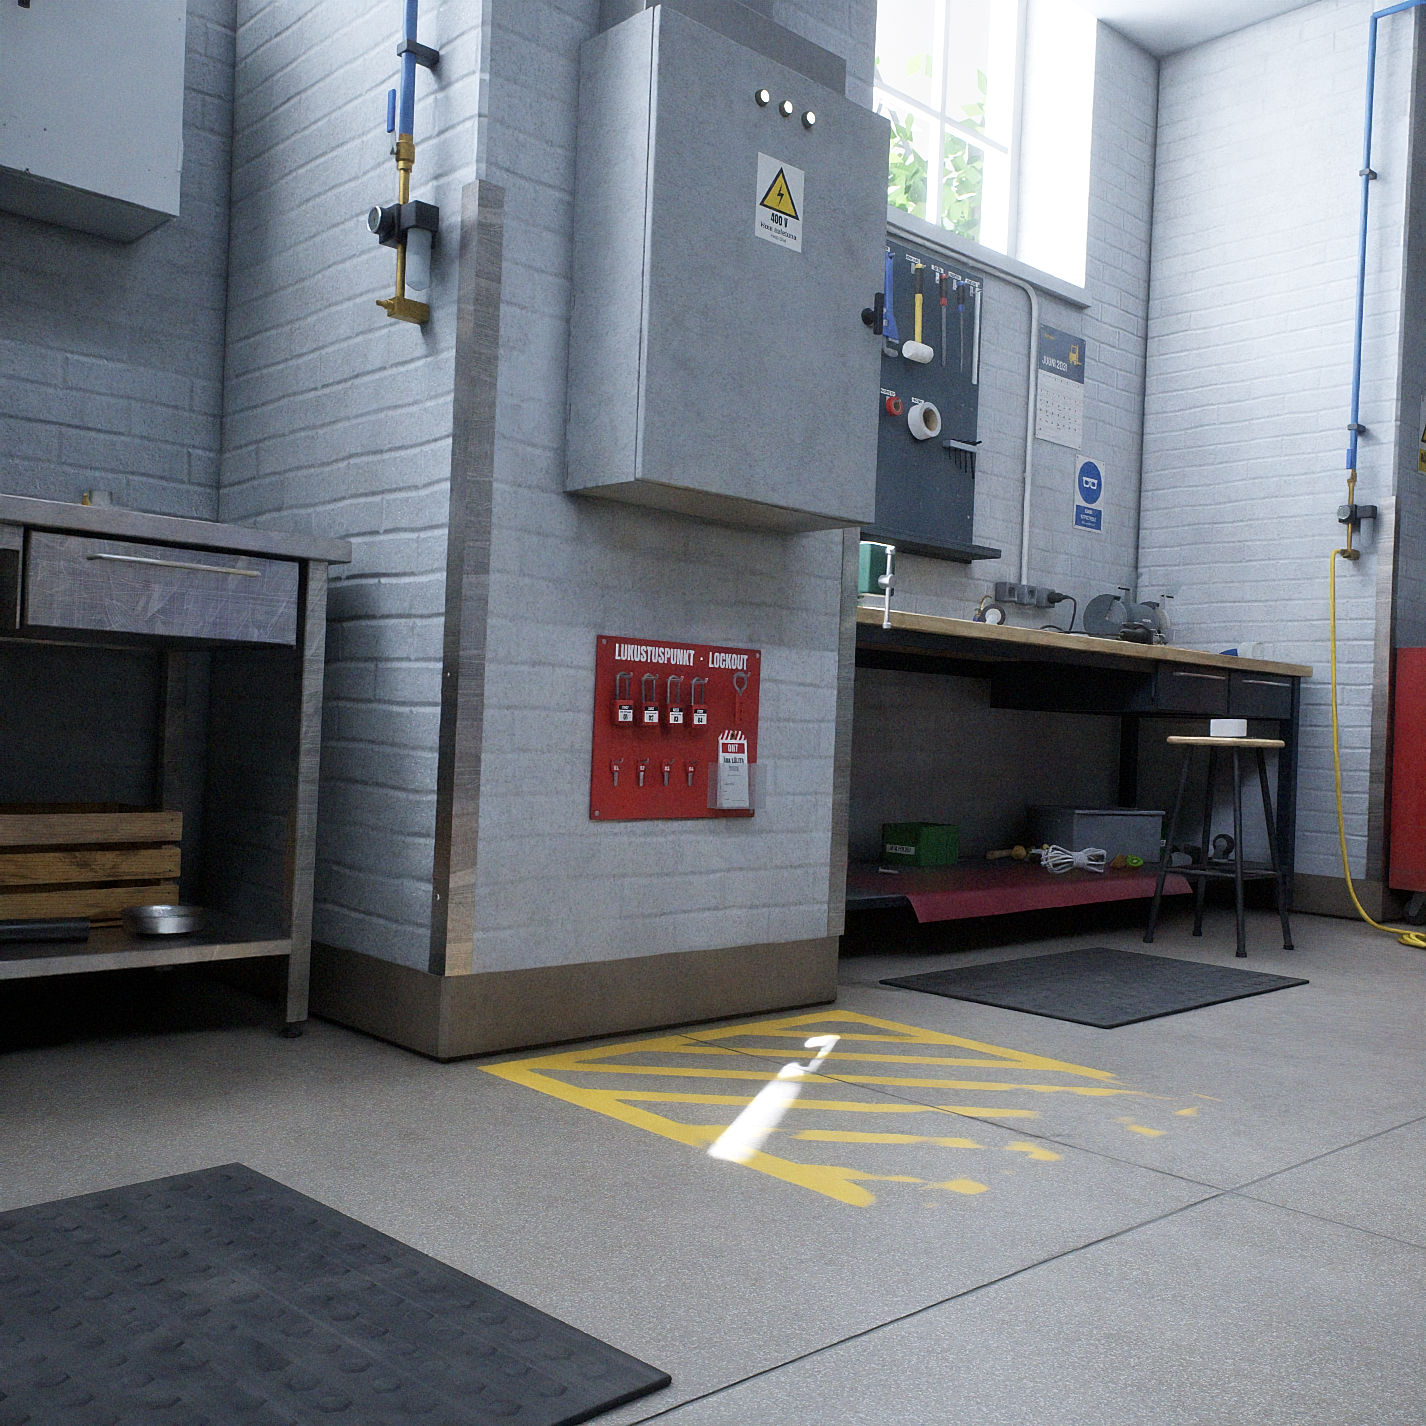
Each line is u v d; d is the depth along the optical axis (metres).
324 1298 1.410
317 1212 1.653
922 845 4.451
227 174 3.149
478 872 2.444
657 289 2.408
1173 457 5.648
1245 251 5.466
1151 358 5.737
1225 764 5.438
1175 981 3.526
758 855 2.907
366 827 2.615
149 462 3.043
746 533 2.867
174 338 3.075
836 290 2.712
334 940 2.684
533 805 2.520
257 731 2.955
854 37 3.057
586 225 2.529
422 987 2.454
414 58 2.501
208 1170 1.789
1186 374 5.622
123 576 2.338
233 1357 1.281
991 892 3.883
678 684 2.711
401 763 2.534
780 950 2.957
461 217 2.453
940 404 4.845
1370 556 5.076
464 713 2.416
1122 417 5.659
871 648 4.493
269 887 2.887
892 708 4.731
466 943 2.428
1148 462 5.727
